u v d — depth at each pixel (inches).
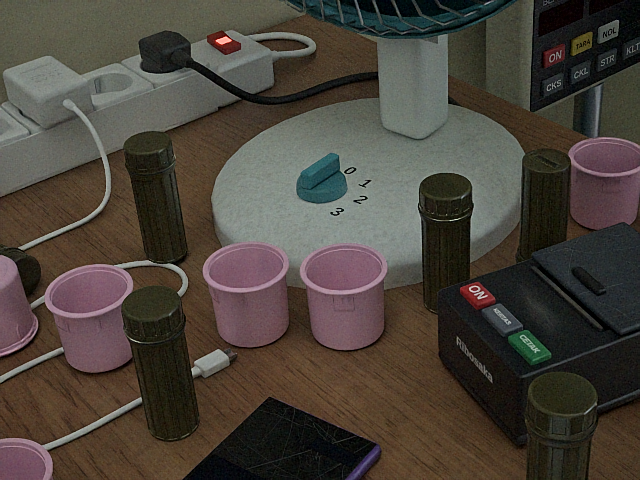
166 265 28.50
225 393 24.47
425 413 23.50
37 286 28.34
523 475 21.86
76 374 25.36
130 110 33.55
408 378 24.45
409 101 29.98
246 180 29.62
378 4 27.69
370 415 23.57
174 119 34.67
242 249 26.11
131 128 33.84
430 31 26.32
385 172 29.45
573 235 28.50
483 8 24.91
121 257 29.15
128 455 23.10
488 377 22.51
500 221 28.12
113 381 25.07
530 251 26.27
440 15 26.37
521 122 33.60
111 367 25.16
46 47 36.29
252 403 24.14
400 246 27.04
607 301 22.70
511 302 23.21
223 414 23.92
